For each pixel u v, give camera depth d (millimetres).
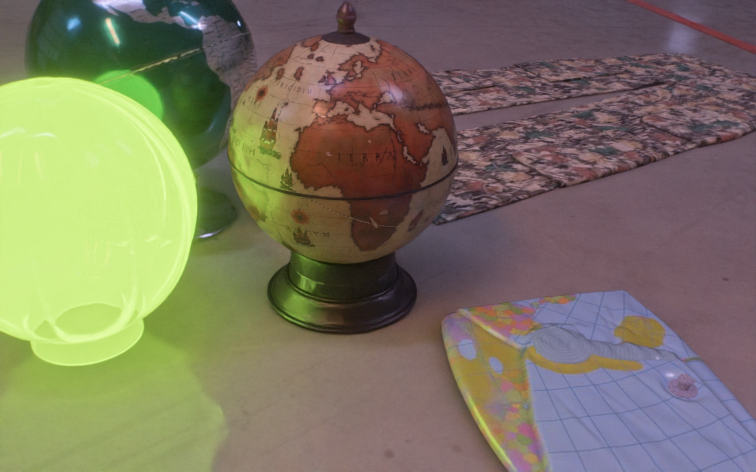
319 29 1854
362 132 622
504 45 1806
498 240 928
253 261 854
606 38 1925
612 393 647
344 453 598
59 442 593
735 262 909
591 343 699
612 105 1413
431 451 605
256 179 653
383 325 749
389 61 656
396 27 1915
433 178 667
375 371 691
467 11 2135
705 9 2345
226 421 623
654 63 1704
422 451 604
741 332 777
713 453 584
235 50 802
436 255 887
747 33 2064
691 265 897
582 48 1819
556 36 1917
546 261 888
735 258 918
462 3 2234
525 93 1453
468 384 656
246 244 888
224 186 1026
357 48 656
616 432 602
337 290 742
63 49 738
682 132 1285
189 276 819
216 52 777
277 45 1699
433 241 917
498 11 2157
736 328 783
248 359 697
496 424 615
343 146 621
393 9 2108
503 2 2280
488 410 628
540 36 1908
